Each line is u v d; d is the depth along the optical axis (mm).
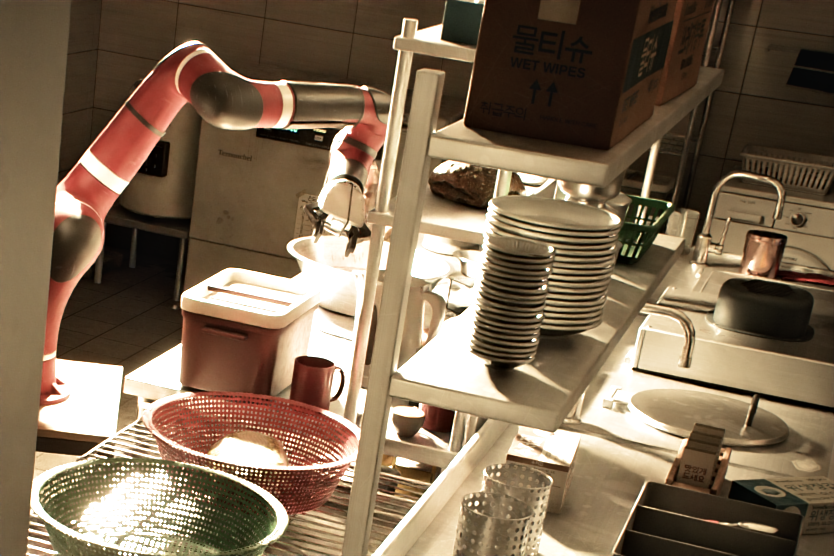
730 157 7155
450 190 3433
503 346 2330
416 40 3133
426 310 4333
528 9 2187
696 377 4039
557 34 2183
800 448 3638
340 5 7498
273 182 7036
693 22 2762
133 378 3521
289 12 7580
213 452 3163
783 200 5021
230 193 7111
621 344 4297
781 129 7062
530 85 2211
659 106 2664
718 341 4007
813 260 6550
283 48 7635
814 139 7034
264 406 3318
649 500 3149
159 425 3185
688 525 3004
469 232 3200
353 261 4415
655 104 2670
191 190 7367
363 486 2342
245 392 3453
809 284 5145
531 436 3197
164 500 2914
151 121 3597
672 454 3496
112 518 3137
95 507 2874
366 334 3338
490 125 2242
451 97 7309
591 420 3644
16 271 1198
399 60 3162
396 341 2268
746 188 6602
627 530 2903
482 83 2231
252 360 3426
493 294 2311
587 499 3187
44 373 3547
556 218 2592
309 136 6925
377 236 3269
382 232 3269
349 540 2372
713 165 7185
